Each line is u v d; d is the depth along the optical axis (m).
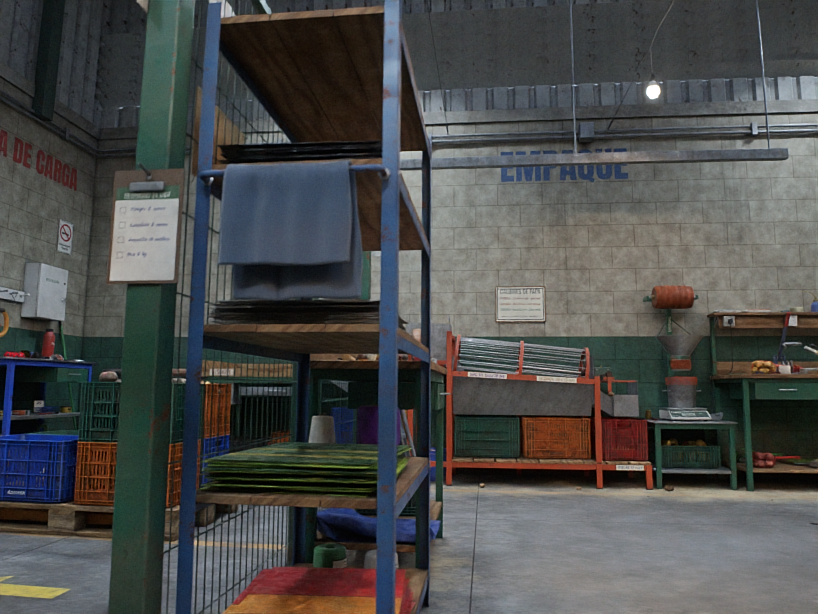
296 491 1.432
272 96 1.925
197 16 6.526
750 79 5.764
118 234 1.373
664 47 5.869
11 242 5.138
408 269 5.777
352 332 1.410
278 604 1.552
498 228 5.727
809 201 5.432
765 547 2.929
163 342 1.366
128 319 1.352
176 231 1.357
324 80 1.822
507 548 2.926
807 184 5.452
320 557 2.035
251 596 1.613
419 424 2.289
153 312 1.347
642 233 5.569
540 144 5.781
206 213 1.470
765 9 5.741
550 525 3.428
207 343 1.522
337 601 1.581
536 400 4.950
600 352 5.480
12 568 2.479
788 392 4.619
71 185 5.909
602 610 2.097
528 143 5.796
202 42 6.402
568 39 5.993
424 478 2.211
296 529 2.240
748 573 2.512
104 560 2.631
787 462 4.956
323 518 2.304
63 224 5.786
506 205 5.745
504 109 5.844
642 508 3.922
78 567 2.519
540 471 5.412
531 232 5.687
